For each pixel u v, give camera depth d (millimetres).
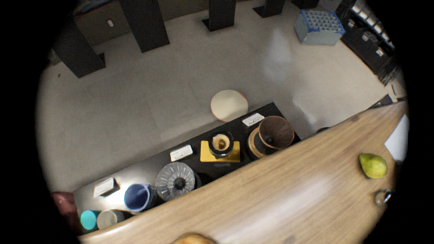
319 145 466
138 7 1449
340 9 1917
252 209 390
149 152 1391
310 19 1891
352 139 476
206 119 1543
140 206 591
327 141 472
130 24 1550
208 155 700
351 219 376
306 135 1499
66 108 1555
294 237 361
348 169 435
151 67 1809
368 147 465
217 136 641
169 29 2113
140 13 1507
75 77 1739
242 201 397
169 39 2022
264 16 2257
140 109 1571
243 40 2043
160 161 698
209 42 2009
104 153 1370
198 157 710
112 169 1313
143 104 1597
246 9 2372
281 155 451
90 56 1595
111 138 1433
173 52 1919
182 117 1546
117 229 356
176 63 1842
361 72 1895
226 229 369
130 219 374
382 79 1787
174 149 723
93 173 1289
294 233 365
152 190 593
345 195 404
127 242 345
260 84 1742
